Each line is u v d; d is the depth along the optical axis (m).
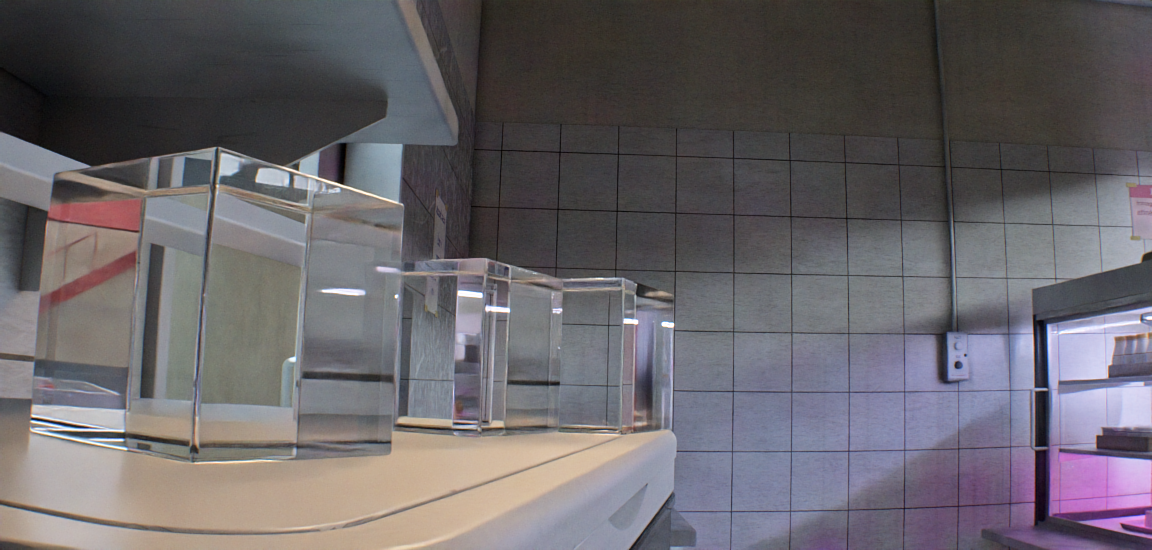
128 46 0.434
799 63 3.289
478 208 3.133
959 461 3.029
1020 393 3.083
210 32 0.418
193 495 0.100
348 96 0.515
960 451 3.036
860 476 3.009
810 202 3.184
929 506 2.996
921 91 3.289
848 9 3.339
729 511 2.971
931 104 3.281
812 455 3.017
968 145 3.250
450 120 0.579
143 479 0.109
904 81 3.293
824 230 3.167
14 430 0.156
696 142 3.209
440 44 2.255
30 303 0.507
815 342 3.091
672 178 3.181
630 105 3.232
